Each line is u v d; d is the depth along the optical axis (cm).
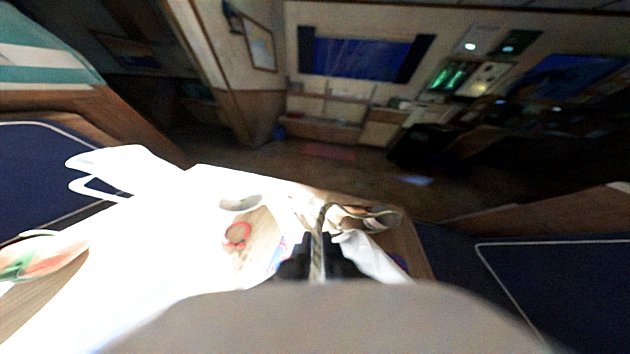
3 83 42.6
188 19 82.8
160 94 199.3
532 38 128.4
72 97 53.5
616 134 145.8
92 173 50.8
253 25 119.9
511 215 59.3
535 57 142.4
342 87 204.8
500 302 39.4
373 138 219.0
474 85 162.3
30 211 41.6
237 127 162.7
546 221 49.8
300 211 36.8
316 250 9.4
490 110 178.4
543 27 126.6
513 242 43.8
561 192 169.7
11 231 39.5
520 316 37.0
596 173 169.1
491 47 142.9
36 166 41.4
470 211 124.4
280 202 38.8
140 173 62.8
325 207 13.0
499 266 44.1
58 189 45.1
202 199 37.0
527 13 122.3
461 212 122.2
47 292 19.9
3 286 20.0
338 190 131.8
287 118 210.8
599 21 118.4
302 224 33.4
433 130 137.2
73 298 19.6
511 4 118.8
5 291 19.6
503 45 135.4
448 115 204.5
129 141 72.0
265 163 161.0
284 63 185.7
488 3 120.7
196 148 176.0
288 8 149.6
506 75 157.9
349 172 161.9
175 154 94.5
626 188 38.4
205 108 226.1
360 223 35.3
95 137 54.4
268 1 128.3
